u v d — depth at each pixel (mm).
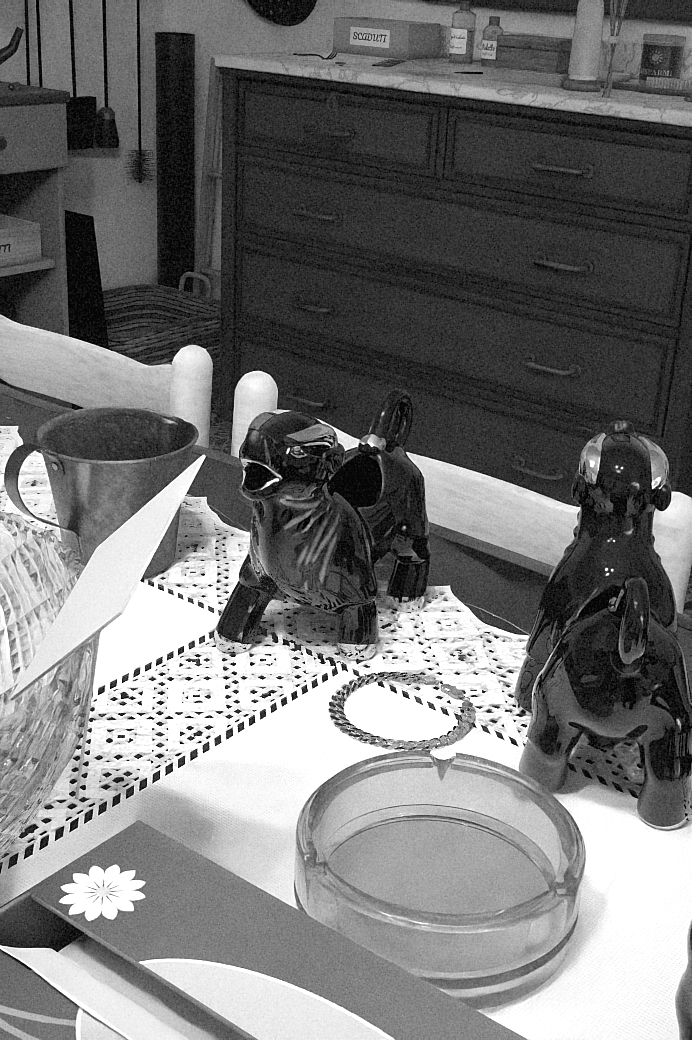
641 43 2797
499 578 806
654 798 569
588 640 560
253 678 681
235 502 895
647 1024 472
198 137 3682
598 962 500
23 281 3209
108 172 3584
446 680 688
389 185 2683
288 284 2932
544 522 960
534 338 2565
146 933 401
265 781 598
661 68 2628
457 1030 371
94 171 3546
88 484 740
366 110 2668
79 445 804
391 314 2771
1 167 2875
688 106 2308
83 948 423
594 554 626
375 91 2627
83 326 3192
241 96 2863
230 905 414
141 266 3773
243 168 2921
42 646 463
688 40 2731
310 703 661
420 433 2810
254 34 3455
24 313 3241
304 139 2790
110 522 752
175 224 3662
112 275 3699
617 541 627
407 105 2602
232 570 795
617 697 549
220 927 405
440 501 1022
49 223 3086
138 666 686
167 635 718
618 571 618
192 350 1123
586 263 2445
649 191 2330
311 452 640
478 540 852
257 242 2958
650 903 533
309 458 638
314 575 671
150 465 739
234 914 411
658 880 547
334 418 2955
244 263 2999
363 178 2720
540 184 2463
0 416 1030
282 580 670
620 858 559
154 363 3362
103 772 598
